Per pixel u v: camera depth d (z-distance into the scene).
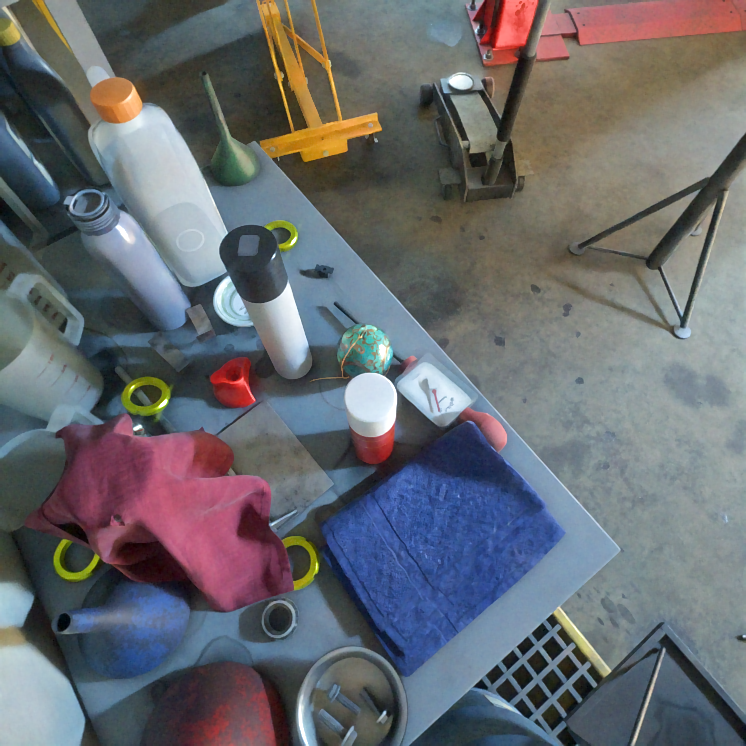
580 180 2.009
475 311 1.763
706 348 1.692
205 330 0.714
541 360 1.682
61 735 0.483
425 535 0.580
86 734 0.515
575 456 1.545
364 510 0.586
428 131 2.133
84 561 0.589
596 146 2.085
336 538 0.574
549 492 0.615
